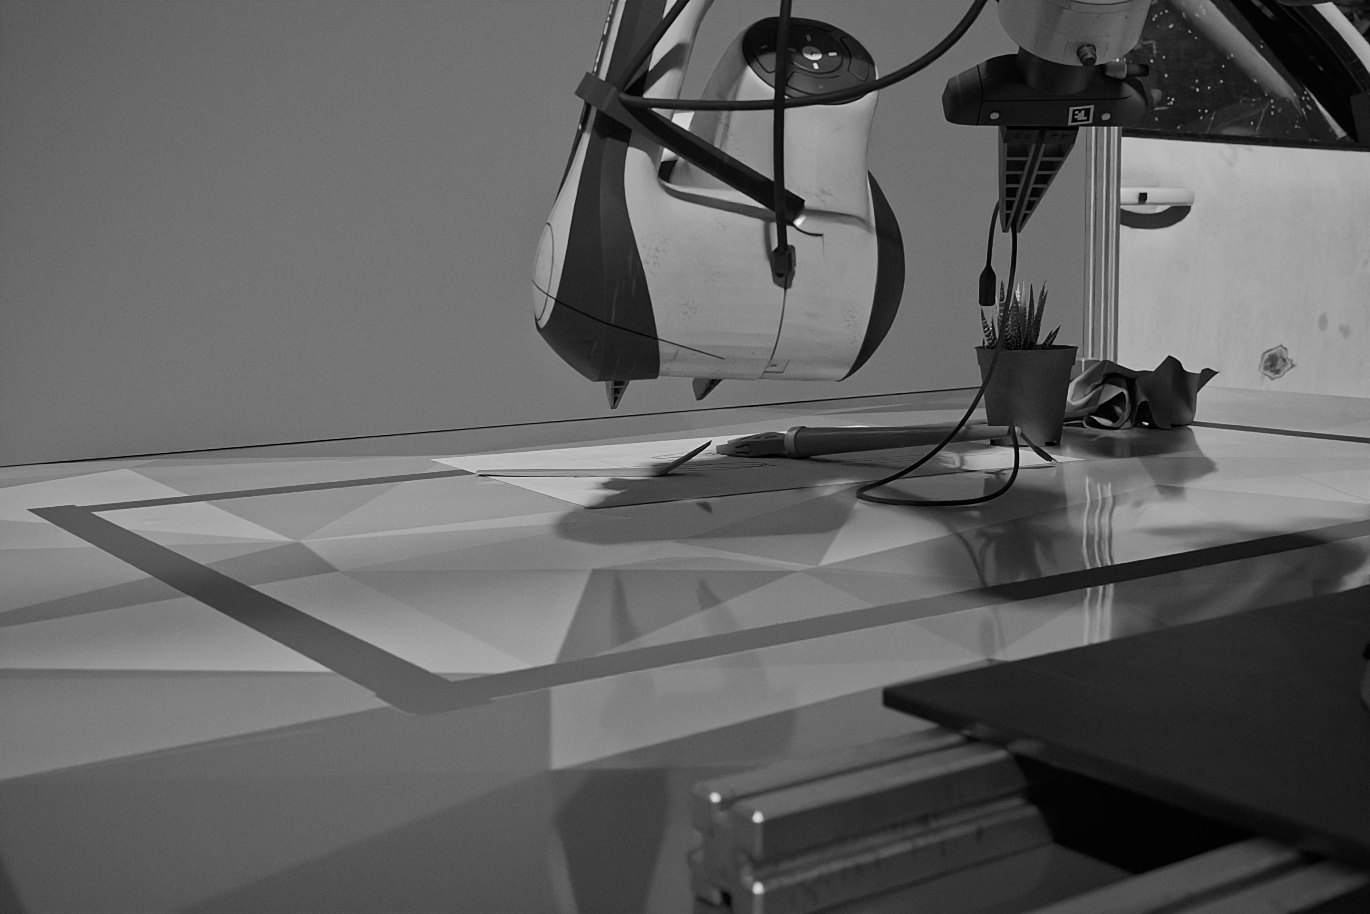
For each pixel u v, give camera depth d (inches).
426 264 58.85
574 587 31.97
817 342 31.63
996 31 73.34
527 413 61.73
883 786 16.49
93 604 31.03
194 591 32.03
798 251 31.15
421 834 18.57
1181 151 98.53
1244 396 68.79
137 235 53.05
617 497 43.27
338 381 57.38
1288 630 21.64
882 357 71.36
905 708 18.80
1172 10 112.13
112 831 18.81
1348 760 16.23
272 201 55.46
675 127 30.03
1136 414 58.72
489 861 17.73
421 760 21.27
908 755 17.60
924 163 71.68
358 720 23.12
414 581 32.77
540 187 61.15
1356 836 14.17
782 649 26.84
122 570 34.33
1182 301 98.91
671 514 40.52
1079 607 29.61
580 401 62.99
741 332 31.15
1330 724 17.44
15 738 22.48
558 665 25.98
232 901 16.73
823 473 47.27
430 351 59.25
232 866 17.68
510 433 58.80
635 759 21.18
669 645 27.18
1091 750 16.66
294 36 55.35
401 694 24.39
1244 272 101.88
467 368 60.15
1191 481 44.84
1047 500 41.90
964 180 73.09
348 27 56.39
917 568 33.37
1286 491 42.84
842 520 39.30
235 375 55.30
